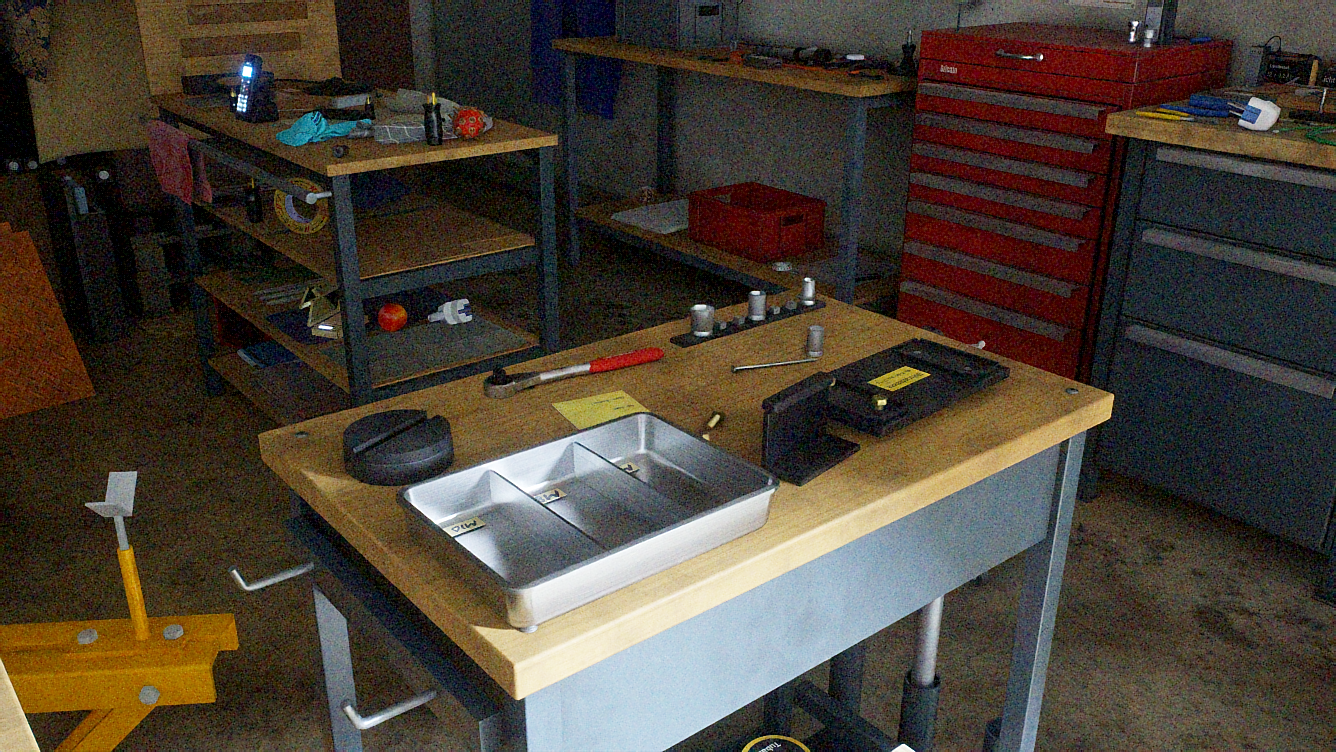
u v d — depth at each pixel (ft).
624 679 2.662
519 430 3.368
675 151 14.874
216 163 12.337
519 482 2.956
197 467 9.129
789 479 3.063
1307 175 6.717
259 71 8.147
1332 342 6.941
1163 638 7.039
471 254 7.884
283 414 9.038
